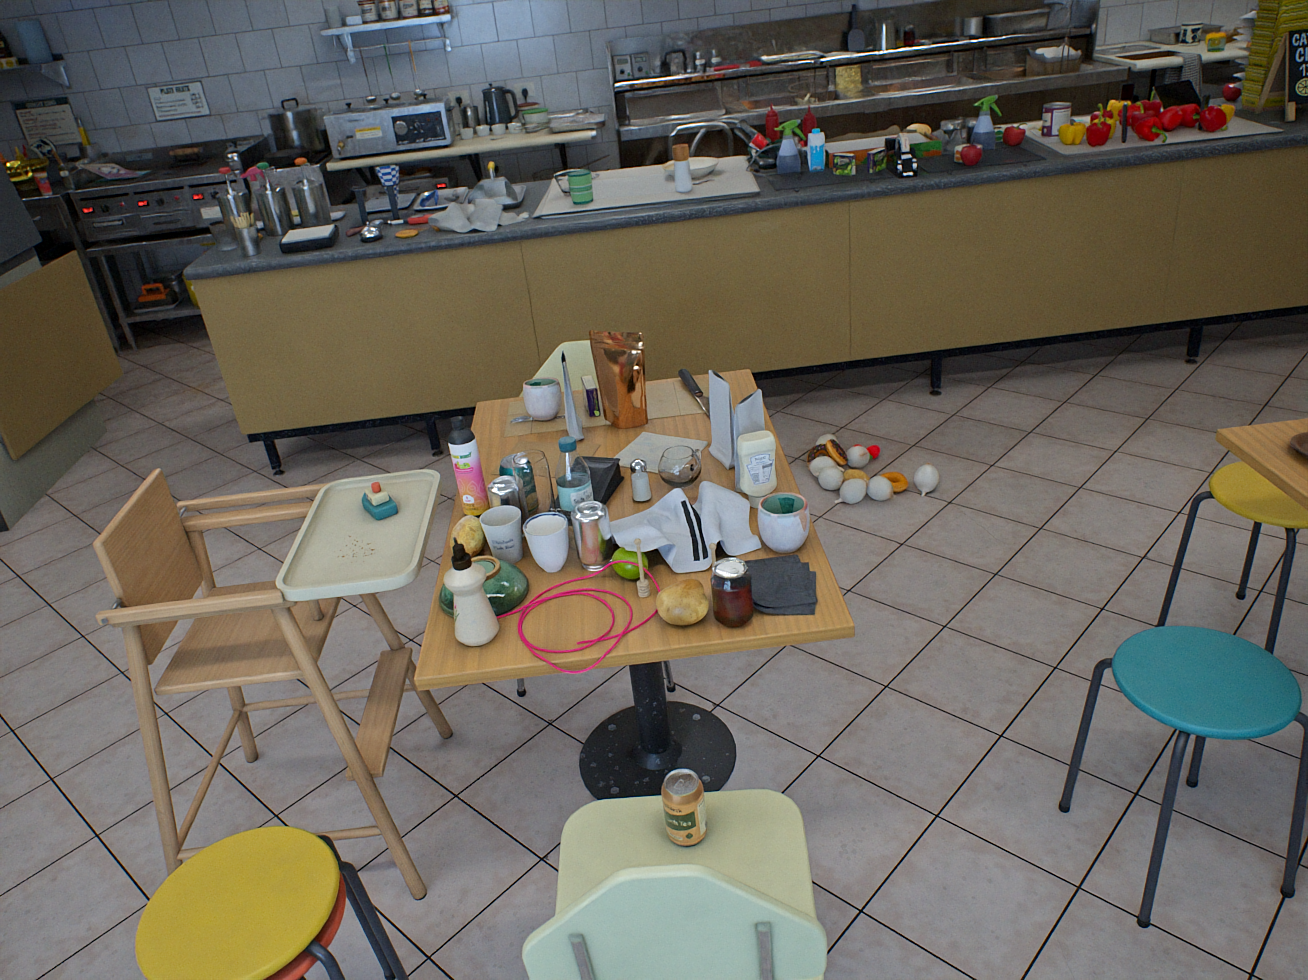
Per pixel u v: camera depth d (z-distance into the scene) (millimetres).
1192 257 3758
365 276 3608
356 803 2367
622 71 5563
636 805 1670
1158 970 1792
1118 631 2622
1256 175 3626
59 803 2476
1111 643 2583
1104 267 3756
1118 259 3745
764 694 2552
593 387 2342
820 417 3953
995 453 3542
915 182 3544
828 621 1582
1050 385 3987
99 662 2994
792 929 1171
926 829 2124
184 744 2622
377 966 1971
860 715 2448
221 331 3671
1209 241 3733
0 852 2350
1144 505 3142
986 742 2324
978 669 2549
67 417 4225
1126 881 1959
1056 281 3771
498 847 2203
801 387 4230
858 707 2473
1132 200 3643
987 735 2344
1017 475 3390
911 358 3932
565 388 2204
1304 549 2850
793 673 2612
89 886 2230
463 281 3637
